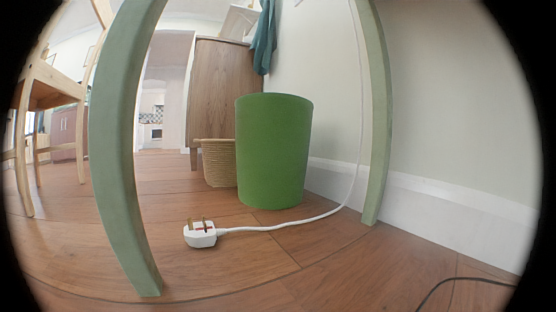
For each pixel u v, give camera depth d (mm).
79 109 282
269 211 354
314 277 159
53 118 544
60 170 473
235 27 1009
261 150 334
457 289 63
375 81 238
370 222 277
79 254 89
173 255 172
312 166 511
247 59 768
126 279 103
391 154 285
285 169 346
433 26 109
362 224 288
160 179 563
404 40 189
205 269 160
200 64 657
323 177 467
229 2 1356
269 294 134
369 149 337
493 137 74
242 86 794
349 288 135
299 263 186
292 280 156
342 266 174
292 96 309
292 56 579
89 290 55
